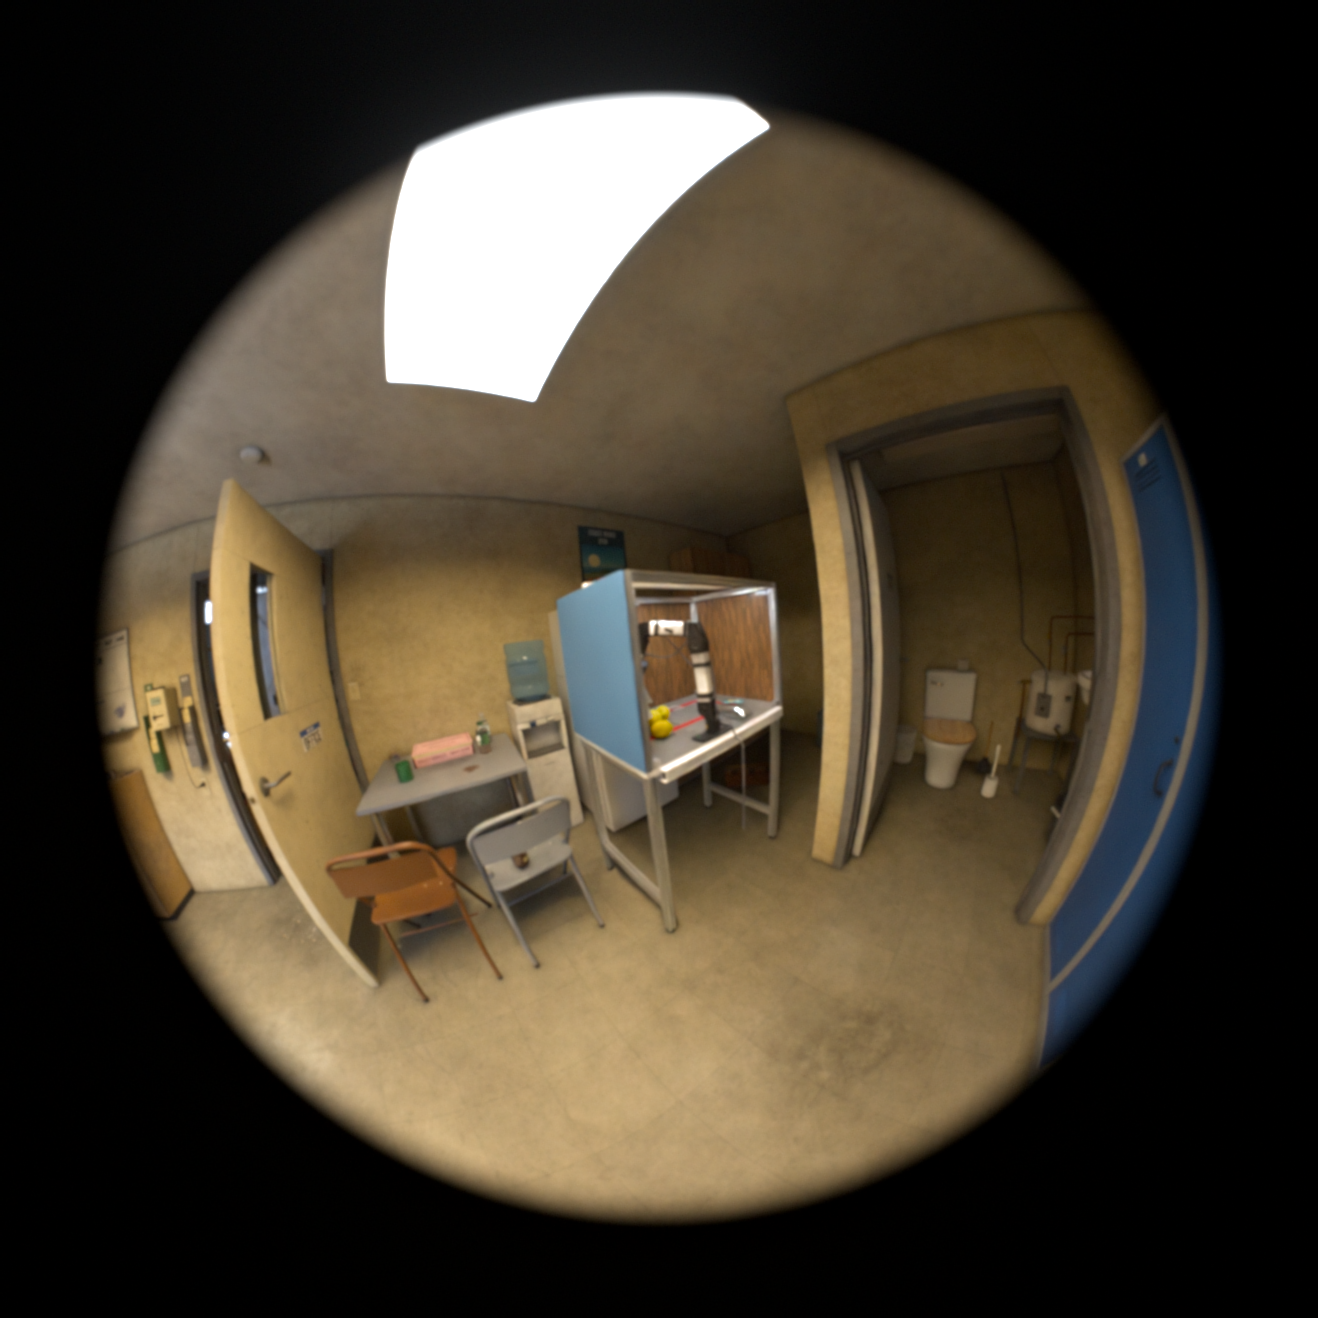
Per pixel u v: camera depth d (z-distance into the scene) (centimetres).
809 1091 25.2
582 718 121.5
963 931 55.8
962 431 90.0
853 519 99.6
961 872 83.3
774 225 25.7
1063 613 99.5
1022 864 65.2
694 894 119.9
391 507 130.9
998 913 52.6
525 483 165.6
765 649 147.1
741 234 30.5
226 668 33.8
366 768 126.0
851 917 87.2
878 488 194.4
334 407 53.0
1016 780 112.0
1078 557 78.9
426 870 64.2
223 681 32.5
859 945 72.8
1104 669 32.0
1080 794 35.5
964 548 155.6
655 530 269.1
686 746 105.2
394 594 138.5
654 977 77.6
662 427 129.2
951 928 60.2
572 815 182.0
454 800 161.5
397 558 137.7
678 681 176.8
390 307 27.9
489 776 119.7
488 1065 34.2
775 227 26.3
